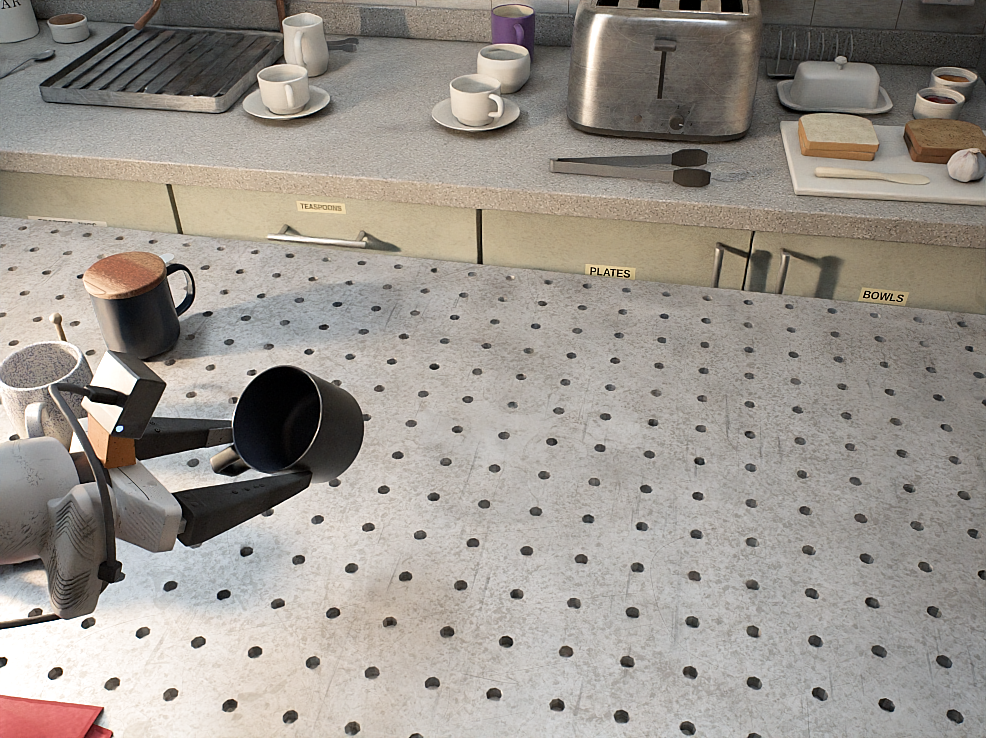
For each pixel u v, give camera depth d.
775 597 0.816
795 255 1.382
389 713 0.732
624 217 1.365
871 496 0.910
